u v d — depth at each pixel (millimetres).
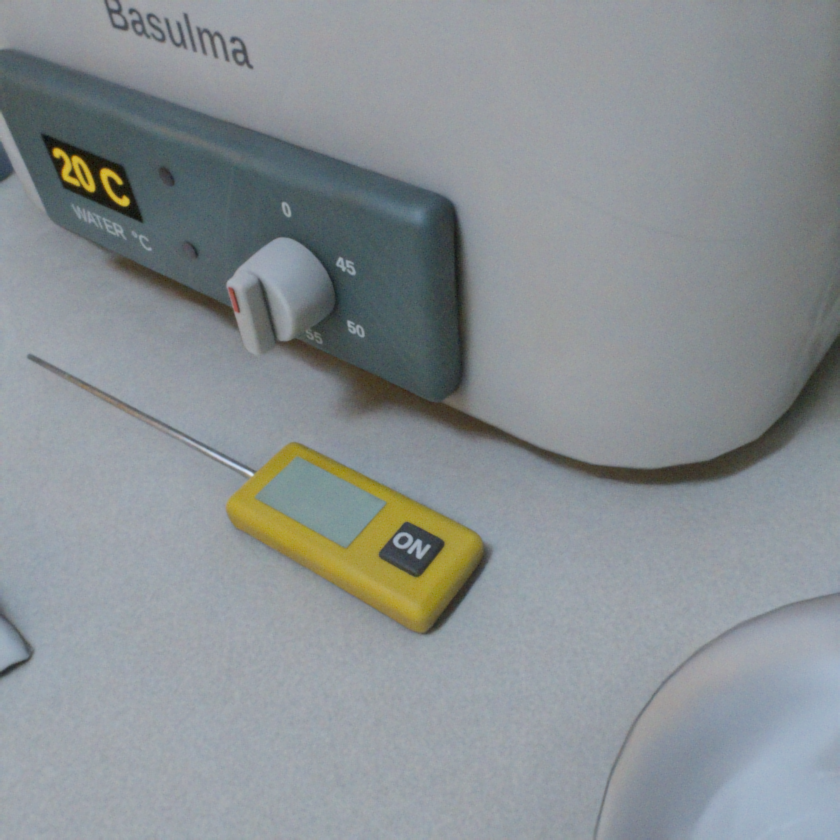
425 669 254
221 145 274
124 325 383
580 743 236
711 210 211
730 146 199
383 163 253
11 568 293
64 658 267
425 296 254
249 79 267
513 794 228
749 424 276
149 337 376
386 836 223
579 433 276
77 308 394
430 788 230
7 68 328
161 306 391
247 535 294
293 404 339
